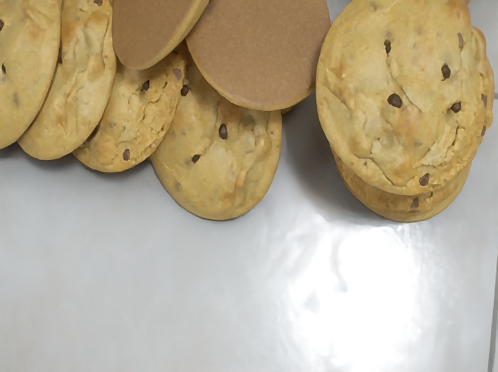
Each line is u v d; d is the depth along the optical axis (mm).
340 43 410
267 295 493
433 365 487
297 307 492
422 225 499
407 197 448
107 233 497
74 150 487
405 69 401
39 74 448
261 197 479
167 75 459
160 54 409
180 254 496
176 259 495
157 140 460
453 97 401
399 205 451
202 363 486
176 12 403
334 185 502
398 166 398
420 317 491
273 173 474
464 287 494
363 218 500
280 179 503
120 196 501
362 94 403
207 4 407
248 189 475
